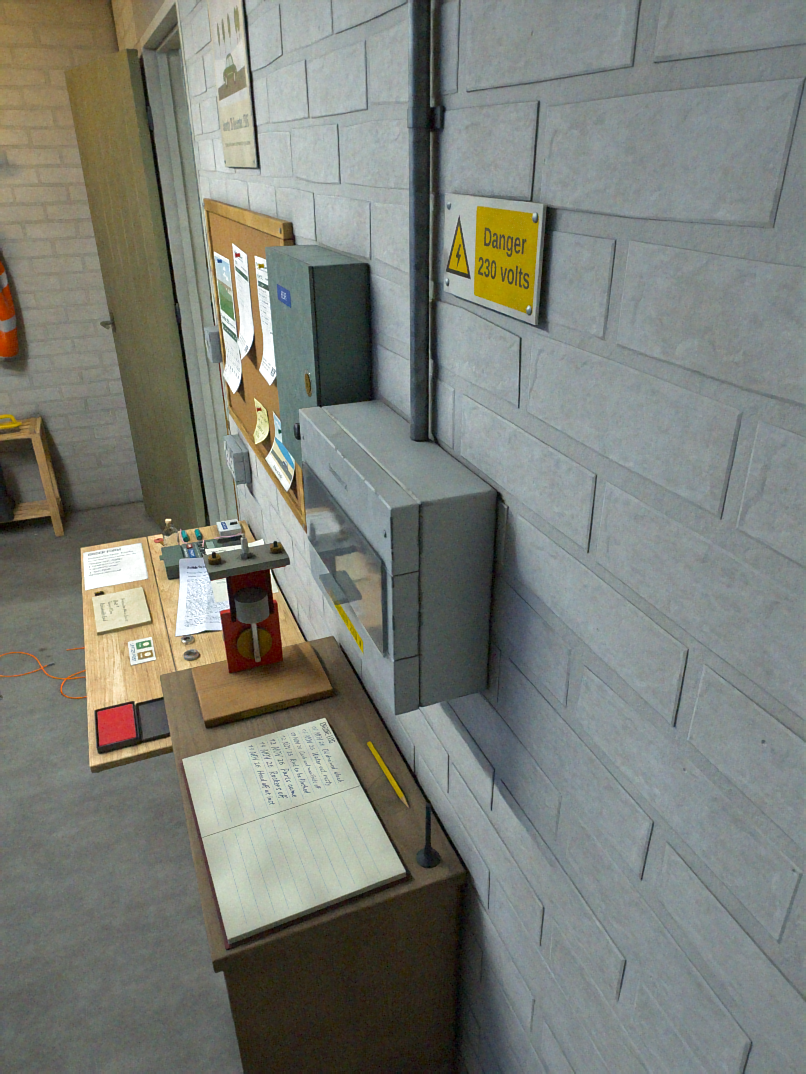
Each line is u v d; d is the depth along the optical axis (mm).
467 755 849
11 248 3436
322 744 1080
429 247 688
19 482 3879
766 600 397
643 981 585
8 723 2537
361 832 939
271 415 1499
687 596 454
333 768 1038
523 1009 832
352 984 921
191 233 2758
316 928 842
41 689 2697
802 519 366
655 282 431
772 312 360
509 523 656
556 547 587
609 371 486
